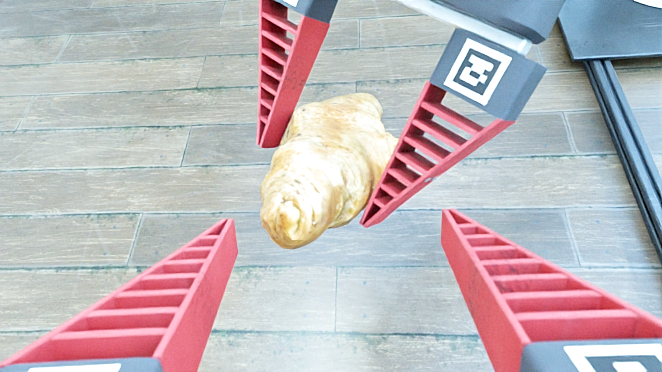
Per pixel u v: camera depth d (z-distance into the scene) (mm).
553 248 438
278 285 446
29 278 480
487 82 163
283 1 216
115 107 610
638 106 522
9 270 487
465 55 166
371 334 411
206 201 511
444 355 395
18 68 677
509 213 464
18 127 608
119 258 482
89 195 532
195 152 552
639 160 459
